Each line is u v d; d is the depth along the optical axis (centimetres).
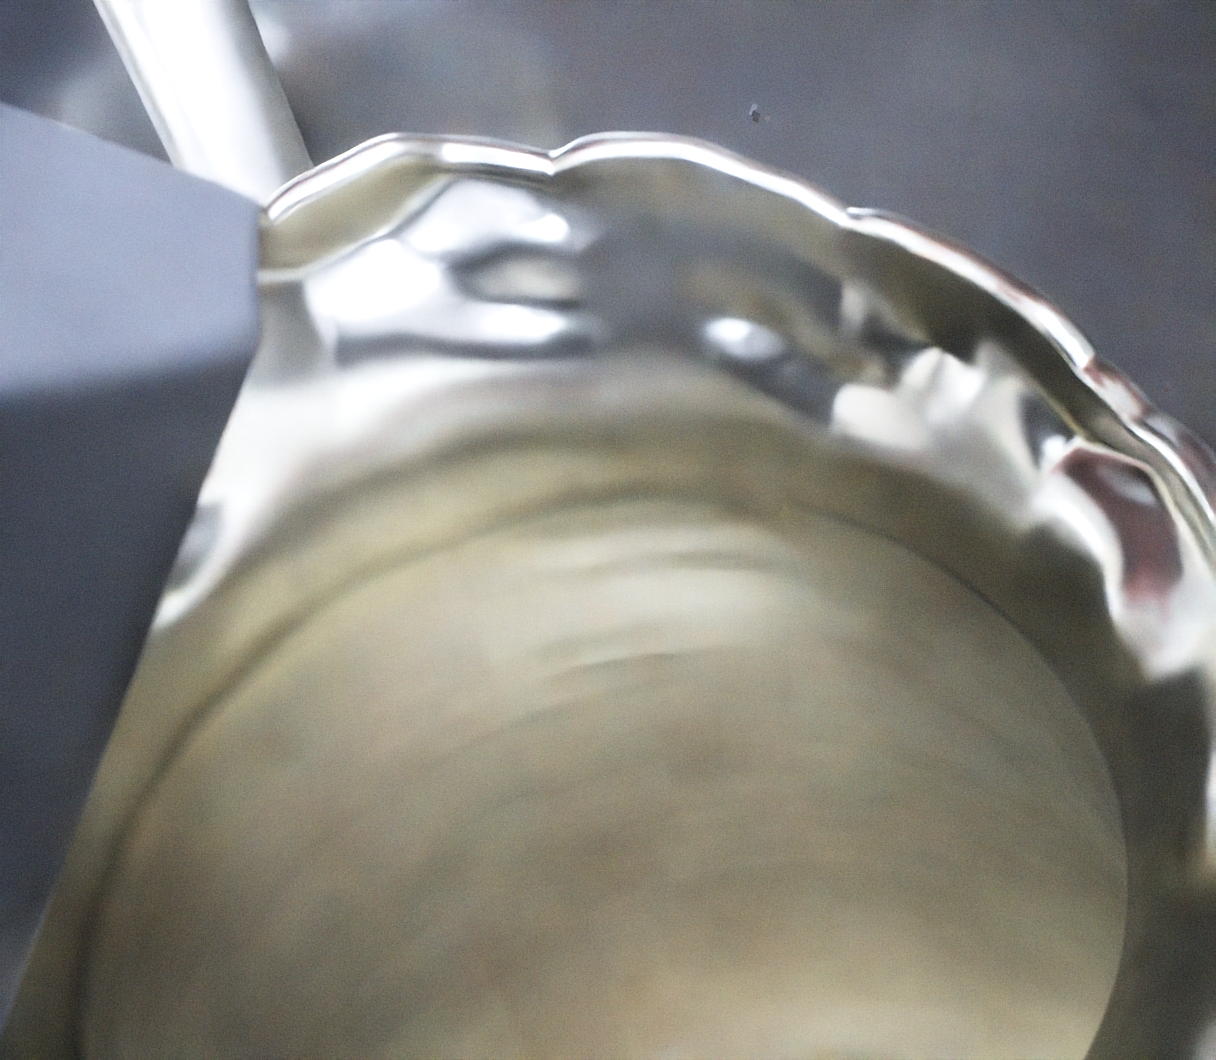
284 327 11.8
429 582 12.6
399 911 14.8
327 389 11.9
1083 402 10.7
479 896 15.3
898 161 16.1
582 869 15.6
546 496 12.3
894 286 11.2
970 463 11.2
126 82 15.0
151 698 11.8
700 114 15.8
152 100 11.8
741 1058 17.1
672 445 12.1
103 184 6.9
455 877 14.9
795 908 16.3
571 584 12.8
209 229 6.9
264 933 13.5
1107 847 13.1
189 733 12.0
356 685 12.8
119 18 11.8
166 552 5.8
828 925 16.4
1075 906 14.9
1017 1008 16.3
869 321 11.4
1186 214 16.6
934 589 11.8
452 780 14.0
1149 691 10.2
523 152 11.7
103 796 11.5
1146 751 10.1
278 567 12.1
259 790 12.7
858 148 16.1
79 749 5.9
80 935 11.3
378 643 12.7
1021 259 16.5
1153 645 10.2
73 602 5.3
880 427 11.5
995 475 11.1
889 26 15.9
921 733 13.7
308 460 12.0
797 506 12.0
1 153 6.8
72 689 5.6
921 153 16.2
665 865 15.8
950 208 16.3
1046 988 16.0
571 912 16.0
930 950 16.3
